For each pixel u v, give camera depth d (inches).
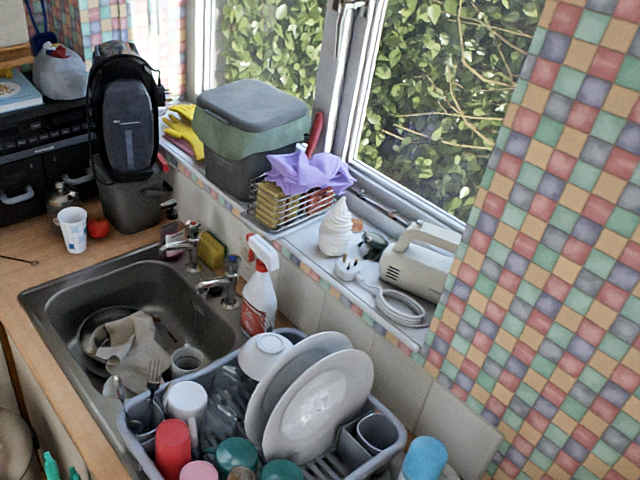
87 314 66.14
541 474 40.70
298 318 58.43
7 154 65.63
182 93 77.93
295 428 44.63
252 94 58.89
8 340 67.49
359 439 45.59
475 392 43.08
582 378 35.69
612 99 29.21
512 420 41.17
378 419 47.13
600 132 30.18
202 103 57.73
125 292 67.58
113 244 68.99
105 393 58.03
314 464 47.14
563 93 31.00
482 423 43.25
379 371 50.94
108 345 64.42
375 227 57.61
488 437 43.23
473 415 43.71
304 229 57.22
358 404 47.11
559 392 37.33
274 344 47.87
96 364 62.60
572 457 38.18
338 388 45.22
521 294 37.16
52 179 70.28
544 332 36.75
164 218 72.97
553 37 30.47
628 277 31.48
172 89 76.77
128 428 45.00
